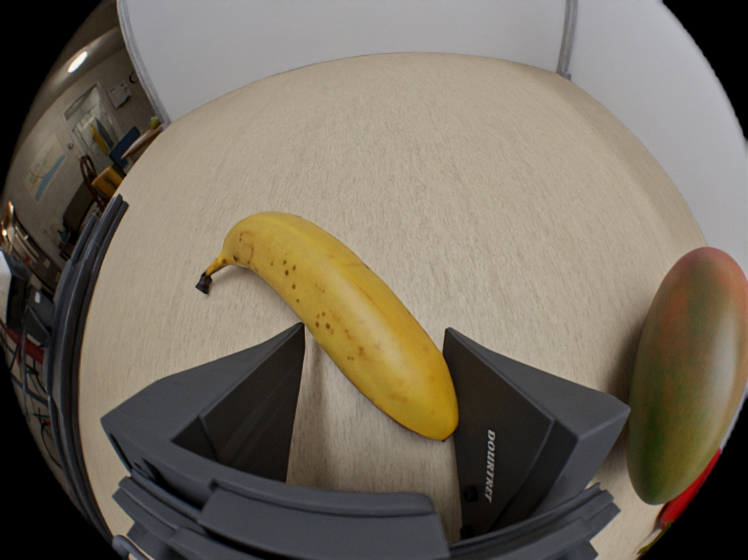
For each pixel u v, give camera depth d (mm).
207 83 360
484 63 336
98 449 61
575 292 115
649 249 120
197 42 256
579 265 122
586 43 221
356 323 82
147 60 222
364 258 138
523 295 118
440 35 340
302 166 187
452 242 138
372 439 92
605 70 218
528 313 113
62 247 1001
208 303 133
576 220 139
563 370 96
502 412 52
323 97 264
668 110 113
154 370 110
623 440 64
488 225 142
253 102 306
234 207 173
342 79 299
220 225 165
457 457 71
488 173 165
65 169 910
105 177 625
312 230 107
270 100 294
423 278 129
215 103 373
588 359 95
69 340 98
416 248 138
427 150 182
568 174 163
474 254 133
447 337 99
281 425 67
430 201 155
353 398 103
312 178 177
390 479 82
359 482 82
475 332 112
